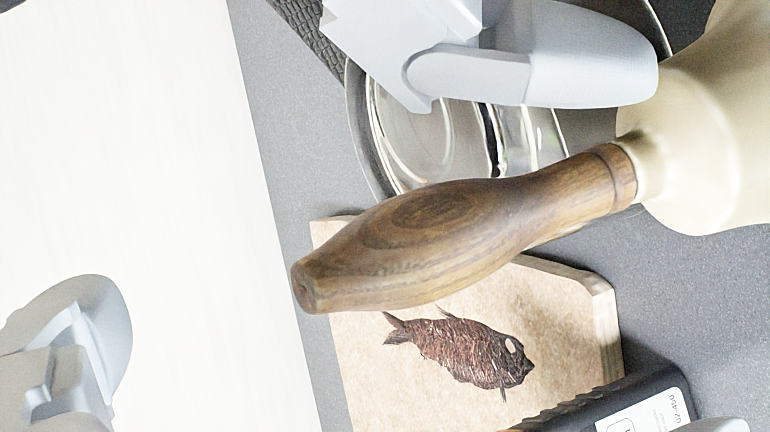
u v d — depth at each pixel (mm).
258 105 743
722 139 409
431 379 663
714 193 415
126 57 722
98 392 319
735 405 523
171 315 746
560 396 588
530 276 581
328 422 780
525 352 598
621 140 416
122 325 355
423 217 382
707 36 435
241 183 757
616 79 388
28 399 295
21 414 286
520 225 394
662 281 536
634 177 412
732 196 414
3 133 698
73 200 717
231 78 749
